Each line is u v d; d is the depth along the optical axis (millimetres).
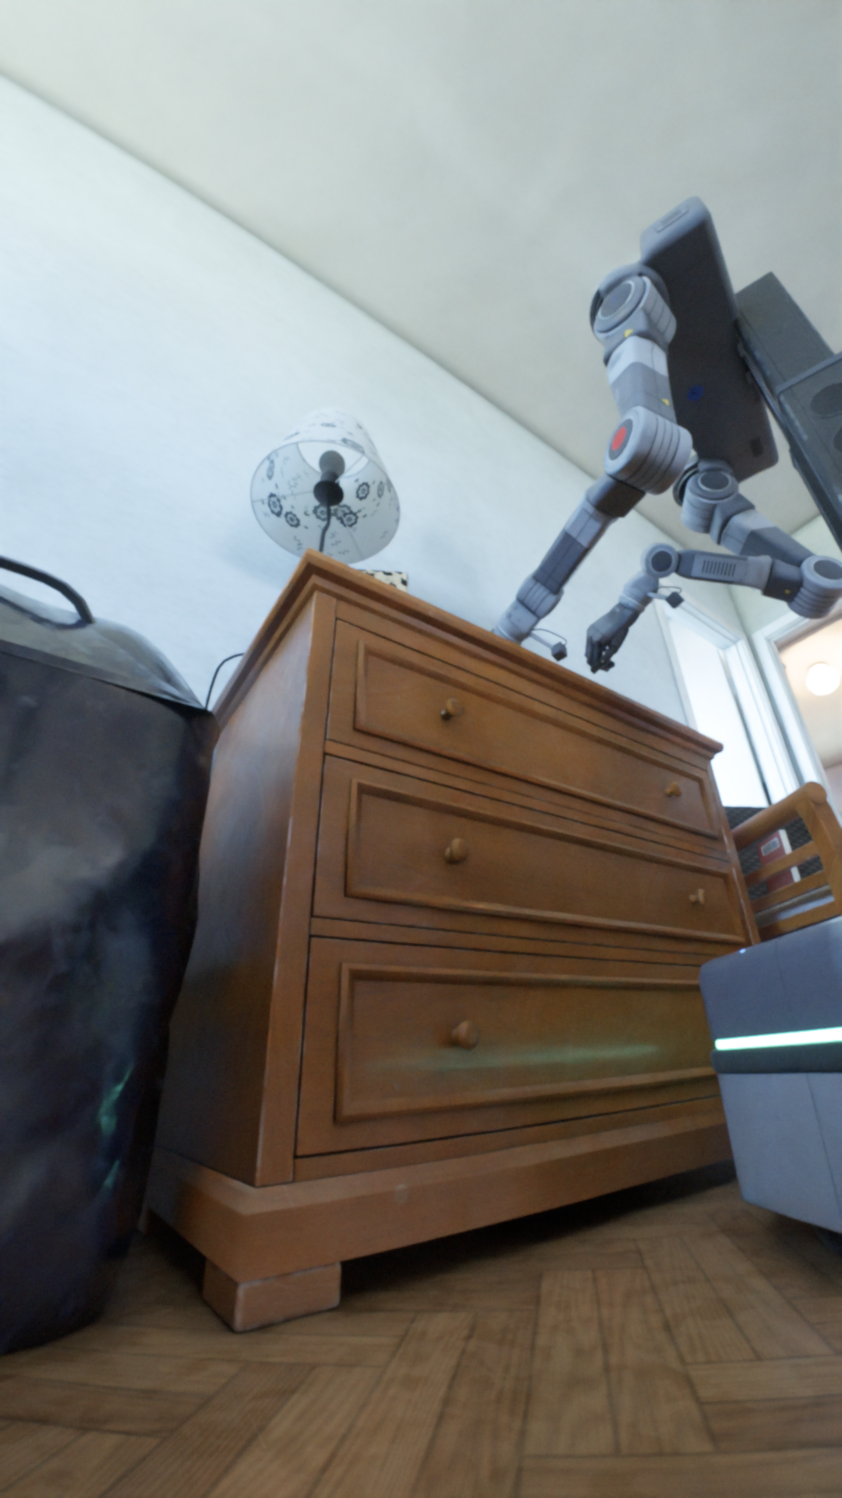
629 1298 396
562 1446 240
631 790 949
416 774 680
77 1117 399
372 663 713
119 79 1406
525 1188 535
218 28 1339
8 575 889
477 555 1748
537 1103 595
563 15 1353
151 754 537
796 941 456
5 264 1126
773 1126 464
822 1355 293
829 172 1652
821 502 835
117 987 455
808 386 800
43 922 427
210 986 646
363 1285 450
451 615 809
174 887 520
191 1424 265
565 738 896
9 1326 333
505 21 1361
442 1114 528
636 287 825
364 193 1681
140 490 1108
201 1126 554
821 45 1394
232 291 1563
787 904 1178
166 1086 705
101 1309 395
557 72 1454
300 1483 222
